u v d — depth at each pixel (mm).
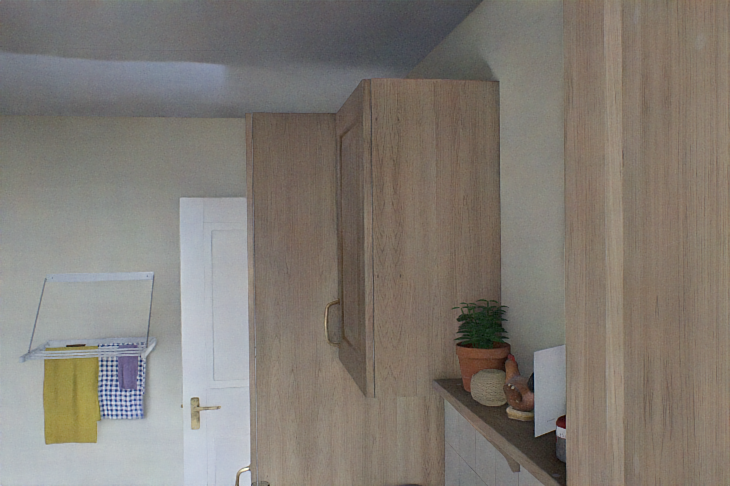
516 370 1314
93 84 2704
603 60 516
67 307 3449
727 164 386
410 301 1615
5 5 1747
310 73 2557
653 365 460
